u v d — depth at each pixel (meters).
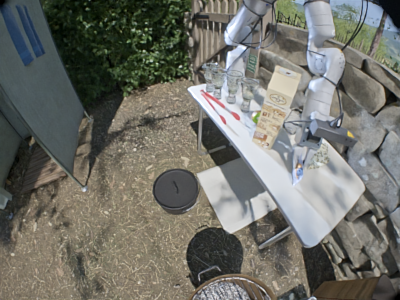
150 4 1.154
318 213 0.356
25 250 0.717
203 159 1.190
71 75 1.425
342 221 0.578
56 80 0.932
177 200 0.822
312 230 0.330
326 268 0.635
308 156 0.390
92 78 1.581
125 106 1.743
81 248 0.786
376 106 0.317
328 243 0.683
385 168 0.349
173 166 1.169
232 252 0.786
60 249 0.765
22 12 0.379
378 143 0.351
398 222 0.282
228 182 1.038
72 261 0.732
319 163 0.453
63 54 1.204
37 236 0.802
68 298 0.580
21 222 0.853
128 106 1.716
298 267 0.680
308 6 0.208
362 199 0.465
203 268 0.741
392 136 0.288
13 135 1.133
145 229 0.884
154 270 0.738
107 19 1.093
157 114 1.578
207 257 0.778
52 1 0.748
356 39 11.291
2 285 0.485
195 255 0.788
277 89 0.356
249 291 0.501
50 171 1.122
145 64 1.763
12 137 1.116
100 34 1.373
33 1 0.459
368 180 0.415
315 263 0.672
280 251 0.757
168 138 1.361
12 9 0.296
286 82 0.342
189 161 1.192
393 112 0.267
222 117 0.583
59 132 0.903
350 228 0.527
